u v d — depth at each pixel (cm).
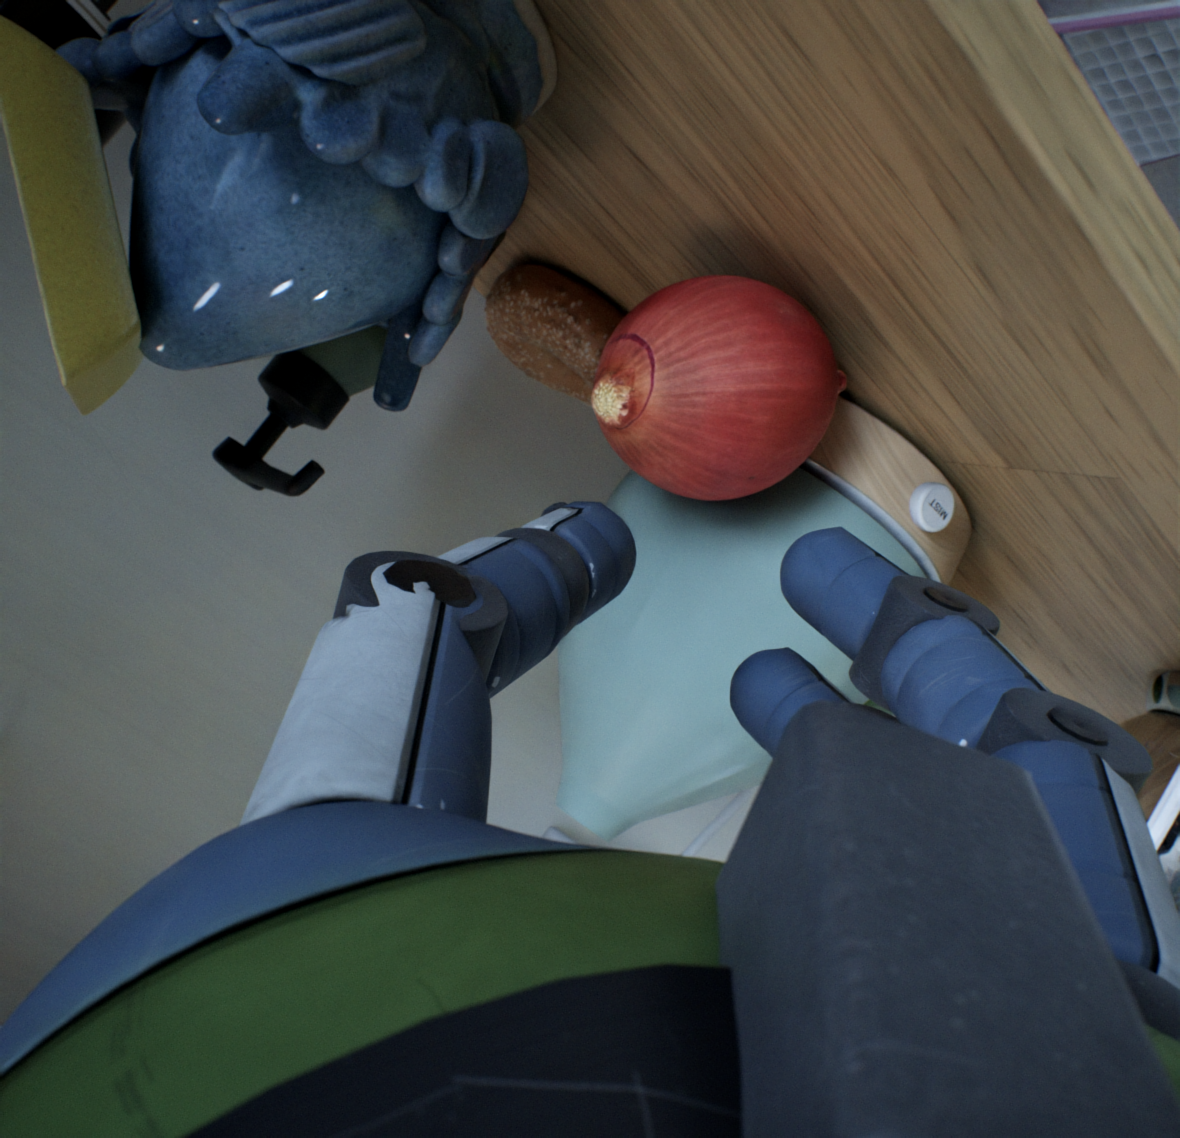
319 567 52.6
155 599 49.6
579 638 39.7
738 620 36.9
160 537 49.2
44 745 48.5
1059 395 30.7
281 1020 5.6
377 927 6.1
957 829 5.4
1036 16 22.8
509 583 14.5
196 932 6.2
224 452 41.0
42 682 48.0
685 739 37.9
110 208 26.9
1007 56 22.6
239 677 51.8
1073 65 23.5
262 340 29.7
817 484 37.3
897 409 37.4
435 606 12.8
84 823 49.8
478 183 28.2
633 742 38.5
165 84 27.7
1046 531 38.4
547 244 43.4
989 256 27.4
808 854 5.1
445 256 29.3
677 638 37.2
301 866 6.6
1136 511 33.5
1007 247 26.7
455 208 28.2
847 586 16.7
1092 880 9.7
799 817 5.4
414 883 6.5
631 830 63.1
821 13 23.8
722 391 31.6
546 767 59.9
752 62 26.5
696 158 31.6
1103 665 45.7
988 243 27.0
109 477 47.9
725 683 37.1
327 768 9.6
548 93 32.4
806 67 25.5
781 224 31.9
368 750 9.9
